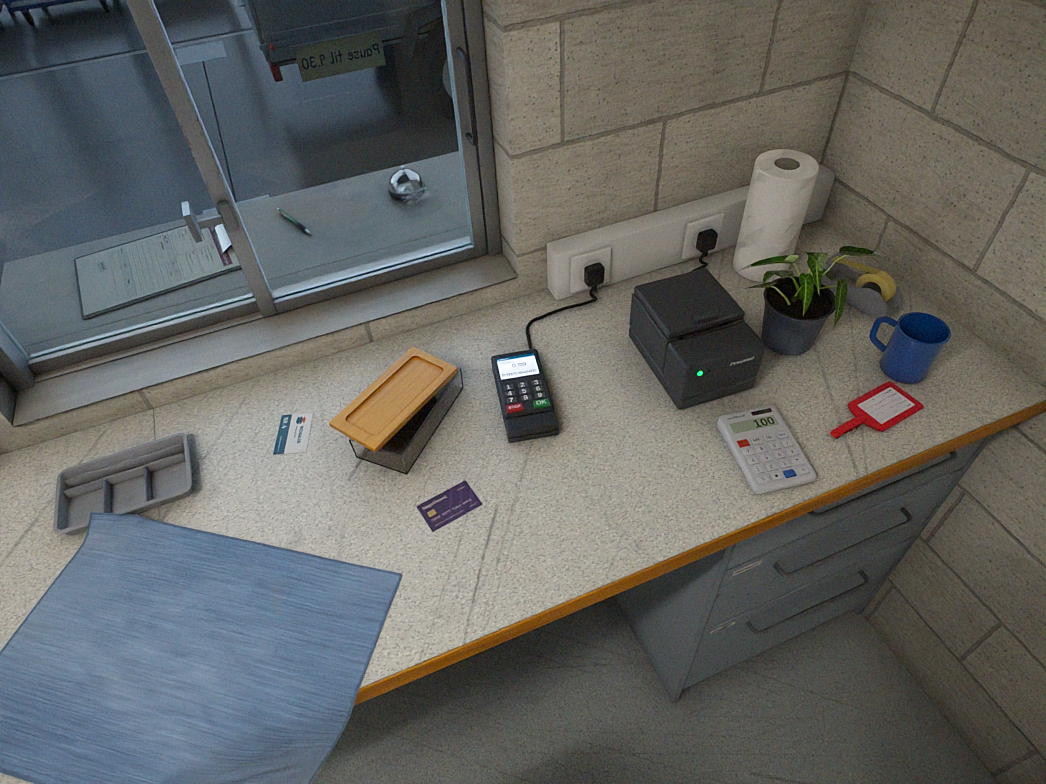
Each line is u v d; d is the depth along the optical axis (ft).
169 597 3.092
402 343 4.179
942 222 3.949
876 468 3.382
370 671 2.823
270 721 2.694
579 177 3.981
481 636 2.902
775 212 4.023
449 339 4.183
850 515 4.065
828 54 4.076
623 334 4.135
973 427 3.524
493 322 4.269
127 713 2.752
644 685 5.580
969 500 4.407
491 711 5.502
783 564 4.199
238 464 3.601
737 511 3.254
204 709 2.744
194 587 3.120
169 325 4.006
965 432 3.505
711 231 4.388
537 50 3.367
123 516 3.337
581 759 5.231
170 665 2.878
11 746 2.688
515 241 4.127
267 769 2.765
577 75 3.540
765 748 5.219
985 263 3.779
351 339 4.139
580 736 5.342
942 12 3.557
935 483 4.276
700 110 3.991
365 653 2.871
